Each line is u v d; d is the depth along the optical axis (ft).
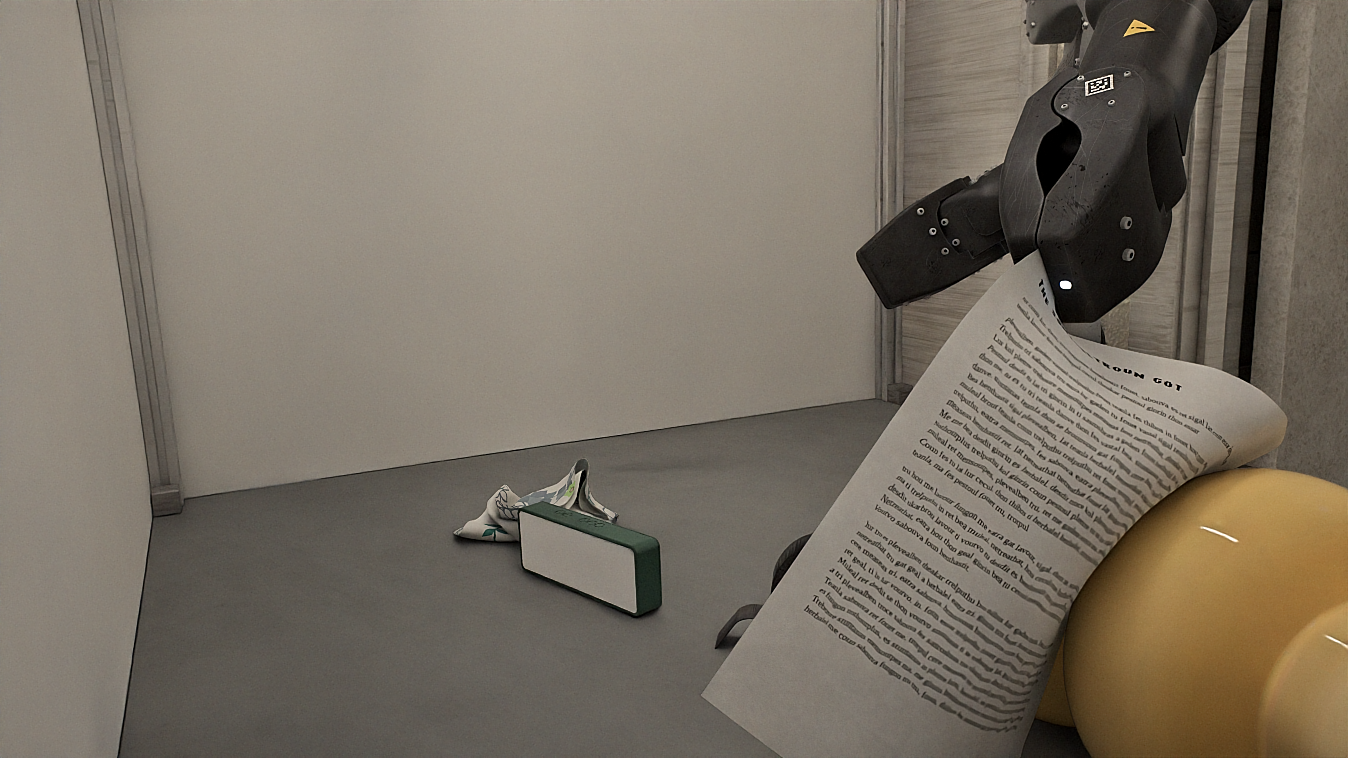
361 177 4.006
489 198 4.223
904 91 5.310
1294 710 1.461
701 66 4.513
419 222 4.123
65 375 2.065
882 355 5.081
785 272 4.857
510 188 4.252
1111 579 1.643
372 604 2.869
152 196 3.728
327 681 2.436
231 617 2.825
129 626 2.626
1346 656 1.441
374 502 3.790
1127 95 1.727
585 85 4.313
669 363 4.683
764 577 2.948
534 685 2.373
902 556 1.591
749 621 2.664
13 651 1.337
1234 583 1.532
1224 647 1.518
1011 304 1.641
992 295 1.635
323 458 4.119
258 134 3.835
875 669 1.587
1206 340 4.004
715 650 2.510
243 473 4.005
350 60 3.923
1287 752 1.469
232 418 3.957
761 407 4.923
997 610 1.574
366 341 4.114
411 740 2.163
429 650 2.572
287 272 3.952
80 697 1.792
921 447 1.605
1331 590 1.526
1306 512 1.580
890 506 1.602
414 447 4.262
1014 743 1.829
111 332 3.091
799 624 1.606
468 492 3.866
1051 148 1.780
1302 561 1.536
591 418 4.568
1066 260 1.650
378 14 3.938
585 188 4.385
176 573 3.168
